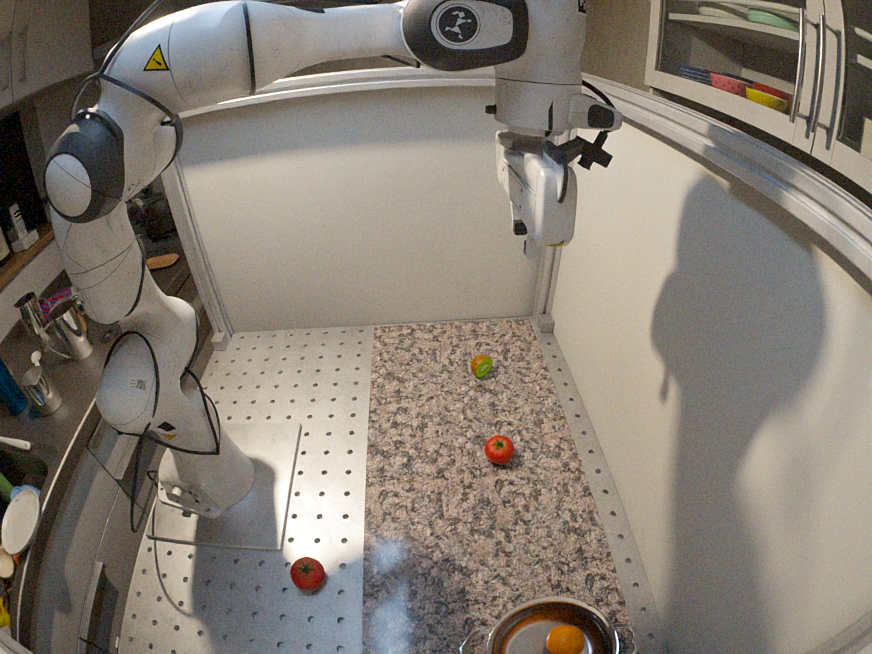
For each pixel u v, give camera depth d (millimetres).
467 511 737
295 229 989
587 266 877
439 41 312
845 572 206
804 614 242
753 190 369
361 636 554
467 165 925
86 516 741
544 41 321
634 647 472
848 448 245
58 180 284
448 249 1057
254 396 970
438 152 902
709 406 478
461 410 932
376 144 880
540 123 369
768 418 365
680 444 544
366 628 563
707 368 483
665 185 548
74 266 398
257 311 1128
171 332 564
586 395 919
